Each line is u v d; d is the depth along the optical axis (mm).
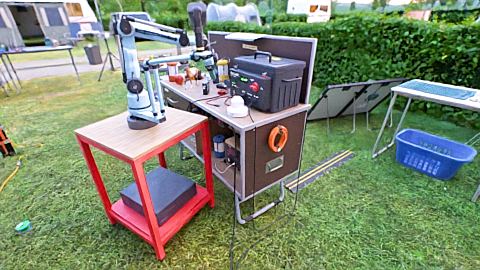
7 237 1411
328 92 2352
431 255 1253
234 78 1251
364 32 3083
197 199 1460
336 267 1204
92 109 3325
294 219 1492
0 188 1815
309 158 2099
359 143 2347
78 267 1231
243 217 1515
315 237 1369
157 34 1035
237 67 1281
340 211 1545
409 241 1333
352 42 3228
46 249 1332
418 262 1220
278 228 1426
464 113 2470
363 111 2996
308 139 2410
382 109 3080
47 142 2475
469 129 2469
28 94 4127
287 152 1329
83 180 1885
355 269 1160
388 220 1442
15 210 1610
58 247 1342
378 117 2895
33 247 1320
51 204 1653
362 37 3010
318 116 2807
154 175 1525
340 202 1618
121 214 1361
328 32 3440
